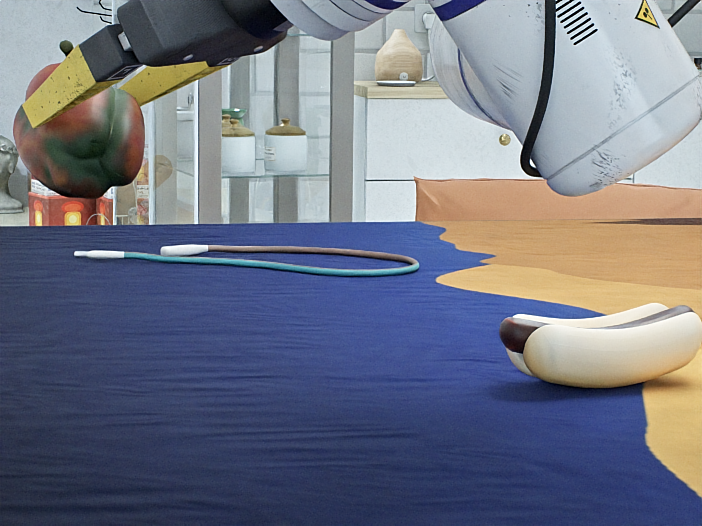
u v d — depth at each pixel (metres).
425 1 5.219
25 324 1.406
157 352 1.300
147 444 1.029
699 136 5.029
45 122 1.044
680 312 1.220
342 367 1.254
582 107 0.921
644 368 1.185
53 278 1.641
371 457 1.005
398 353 1.307
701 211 2.758
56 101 1.023
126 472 0.967
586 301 1.548
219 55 1.032
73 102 1.029
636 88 0.919
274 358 1.283
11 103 6.994
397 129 4.862
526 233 2.008
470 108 1.084
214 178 4.055
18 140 1.073
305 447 1.026
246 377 1.216
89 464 0.983
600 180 0.936
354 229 2.025
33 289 1.577
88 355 1.286
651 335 1.187
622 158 0.926
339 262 1.764
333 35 0.985
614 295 1.582
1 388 1.173
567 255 1.834
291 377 1.218
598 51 0.914
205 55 1.015
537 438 1.054
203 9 0.983
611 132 0.923
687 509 0.909
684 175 5.037
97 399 1.144
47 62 6.998
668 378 1.230
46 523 0.871
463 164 4.911
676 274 1.712
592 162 0.932
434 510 0.901
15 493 0.923
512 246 1.897
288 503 0.911
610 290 1.610
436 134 4.884
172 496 0.921
